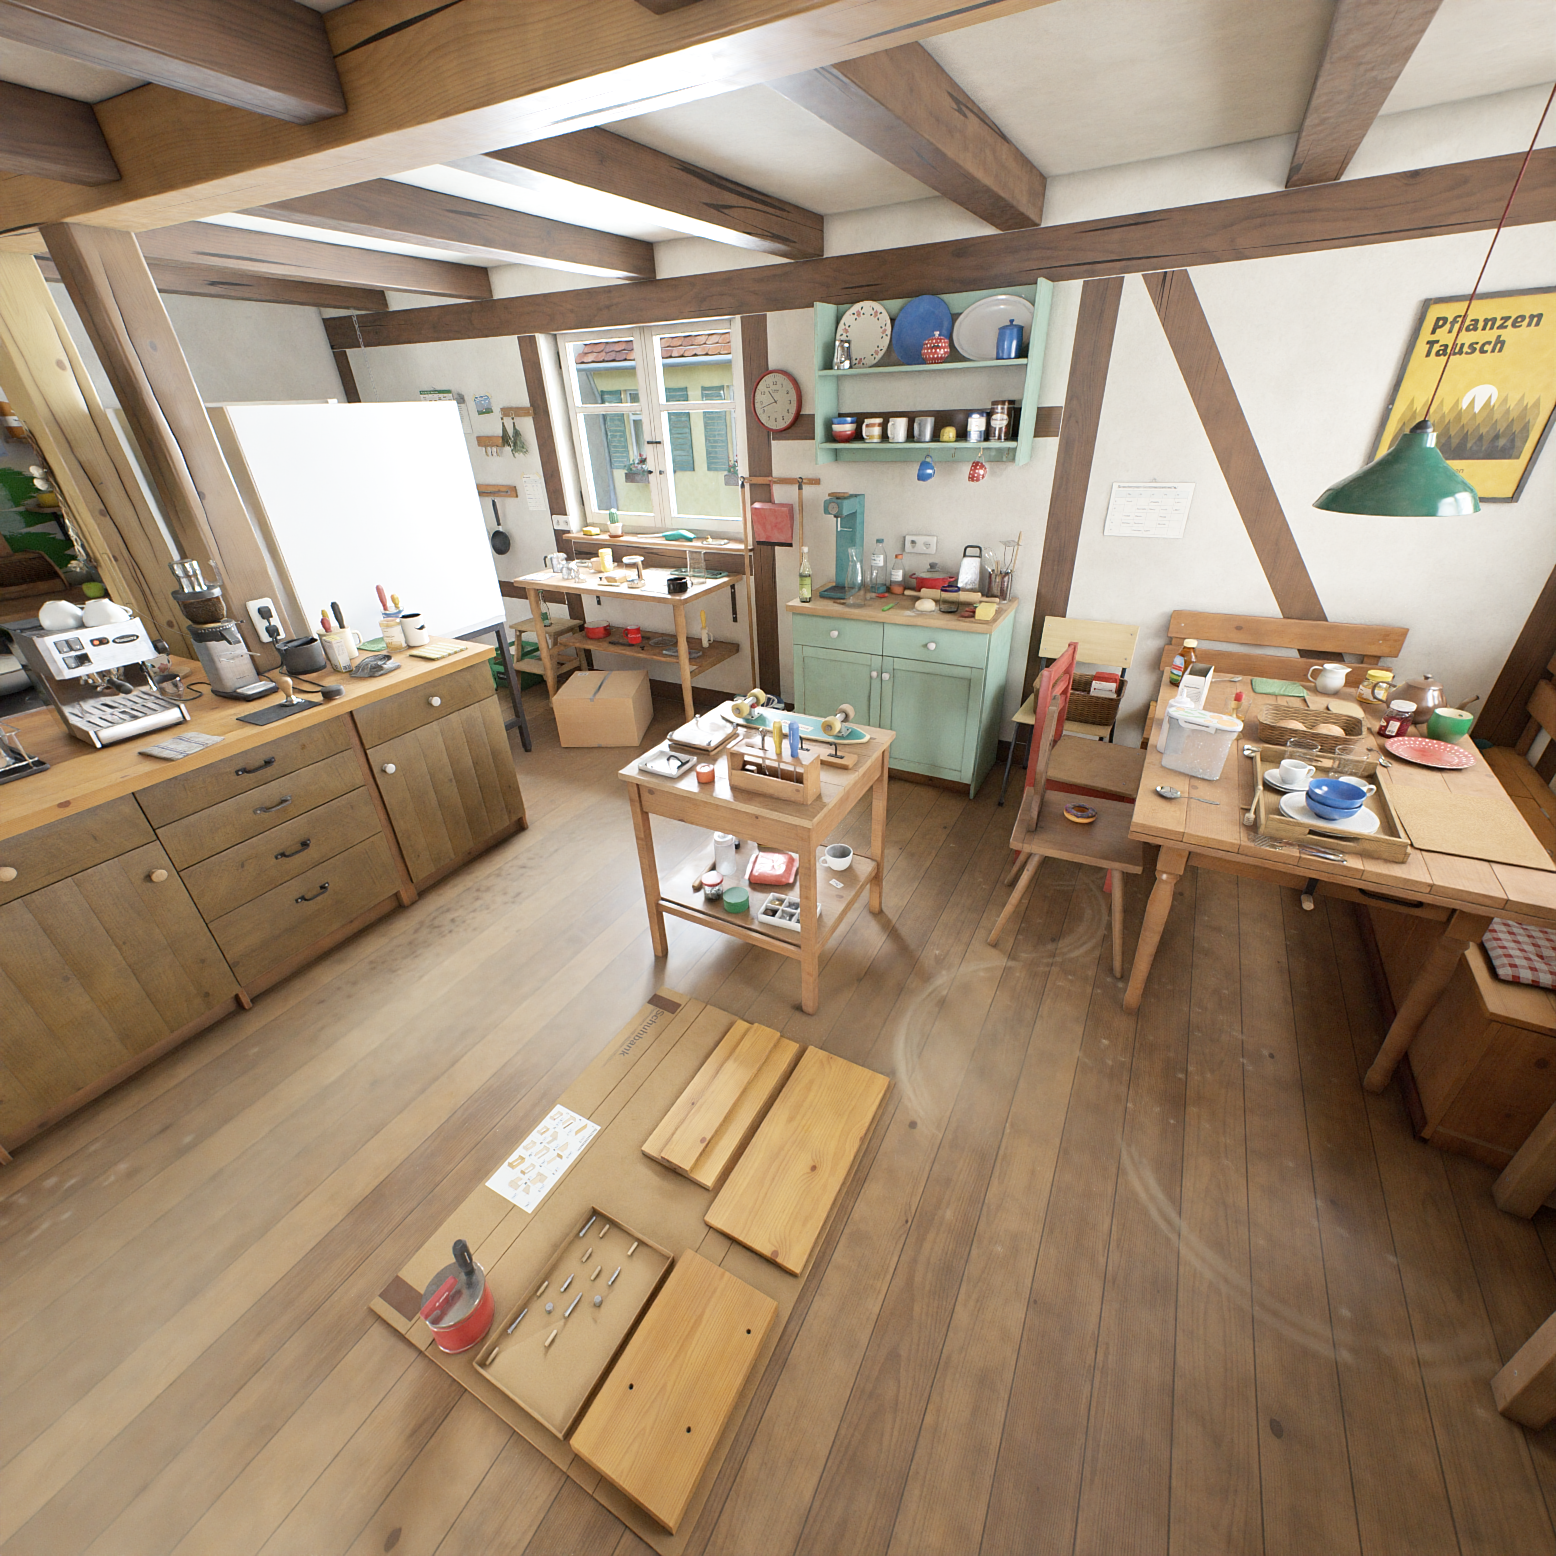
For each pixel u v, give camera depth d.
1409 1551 1.246
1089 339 2.823
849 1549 1.257
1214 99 2.017
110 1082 2.164
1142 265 2.656
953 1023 2.250
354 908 2.659
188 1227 1.790
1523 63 1.938
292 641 2.729
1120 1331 1.521
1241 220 2.487
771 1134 1.911
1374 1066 1.974
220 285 3.708
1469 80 2.023
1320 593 2.830
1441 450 2.496
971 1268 1.632
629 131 2.030
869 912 2.740
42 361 2.578
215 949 2.276
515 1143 1.944
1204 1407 1.411
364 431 2.953
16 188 2.082
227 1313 1.619
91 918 1.990
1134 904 2.730
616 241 3.279
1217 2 1.498
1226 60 1.773
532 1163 1.885
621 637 4.472
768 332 3.400
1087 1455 1.353
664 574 4.100
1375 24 1.289
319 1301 1.630
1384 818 1.831
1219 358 2.666
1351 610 2.808
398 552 3.178
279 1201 1.835
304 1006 2.422
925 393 3.188
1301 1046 2.137
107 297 2.182
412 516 3.201
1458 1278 1.598
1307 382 2.584
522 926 2.743
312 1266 1.695
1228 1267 1.622
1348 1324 1.525
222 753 2.152
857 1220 1.732
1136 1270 1.621
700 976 2.471
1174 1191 1.772
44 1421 1.472
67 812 1.876
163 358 2.315
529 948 2.631
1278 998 2.301
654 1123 1.973
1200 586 3.009
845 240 3.080
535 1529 1.295
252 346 4.450
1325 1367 1.463
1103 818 2.433
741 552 3.994
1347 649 2.831
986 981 2.403
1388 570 2.704
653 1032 2.254
